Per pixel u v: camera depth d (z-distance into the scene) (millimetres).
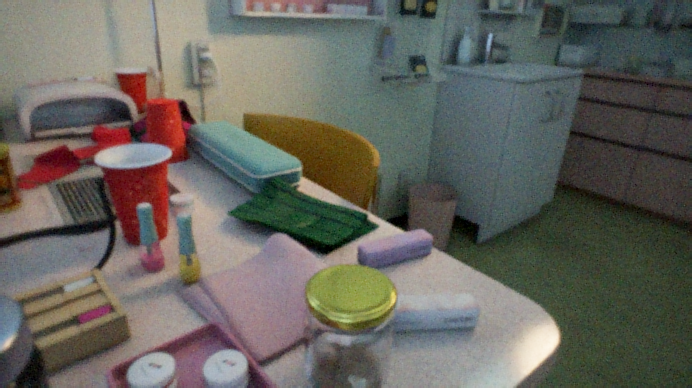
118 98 935
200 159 809
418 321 389
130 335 368
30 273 454
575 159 2657
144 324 389
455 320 394
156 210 502
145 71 1088
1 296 205
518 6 2144
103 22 1092
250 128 924
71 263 474
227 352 323
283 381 336
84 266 470
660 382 1306
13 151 807
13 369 181
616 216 2412
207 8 1244
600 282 1793
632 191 2450
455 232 2152
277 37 1415
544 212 2421
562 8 2502
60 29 1041
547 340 392
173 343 349
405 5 1680
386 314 292
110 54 1125
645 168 2376
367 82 1735
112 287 438
